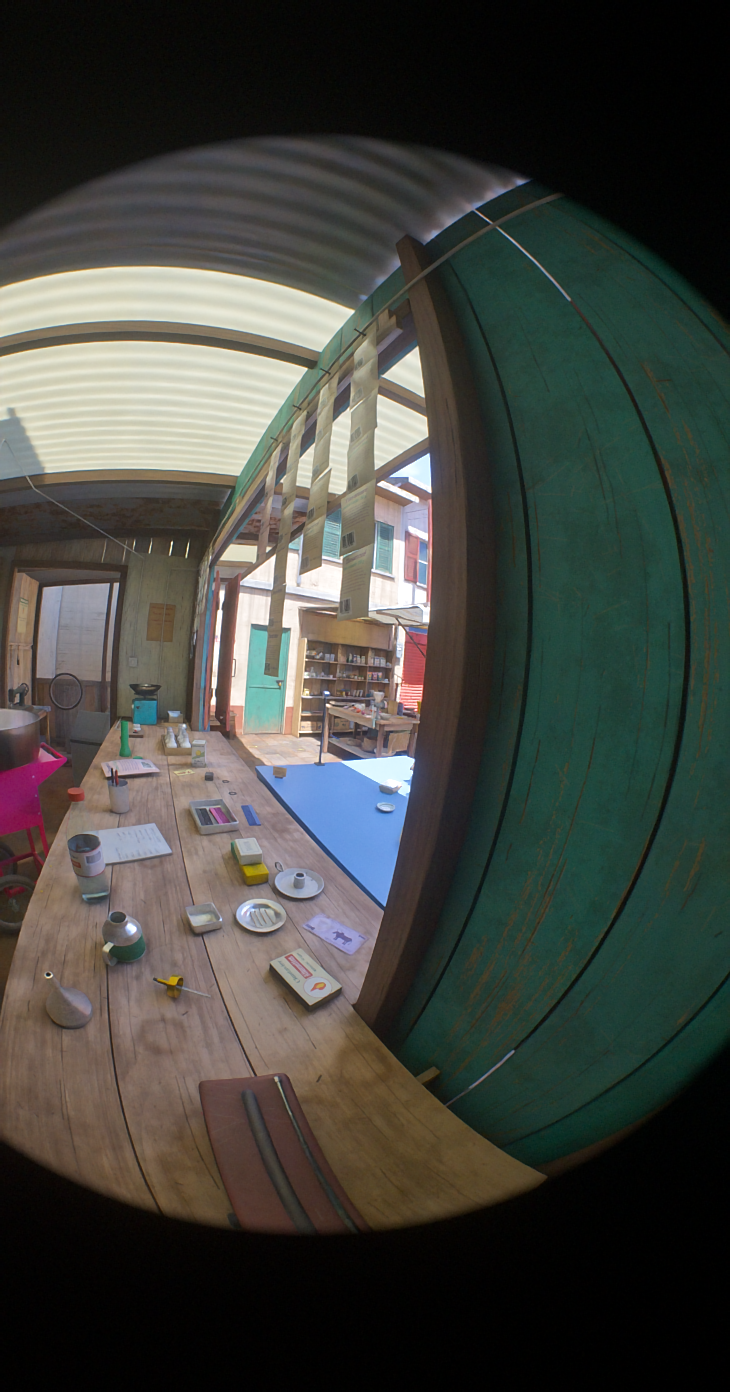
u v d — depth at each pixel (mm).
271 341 622
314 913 577
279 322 560
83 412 794
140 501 1748
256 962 426
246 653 5765
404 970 294
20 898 1077
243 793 1191
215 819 943
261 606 5799
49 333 322
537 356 174
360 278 381
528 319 157
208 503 1949
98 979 300
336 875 723
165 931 459
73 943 352
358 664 6463
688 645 156
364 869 1044
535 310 141
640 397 100
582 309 91
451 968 268
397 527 7021
